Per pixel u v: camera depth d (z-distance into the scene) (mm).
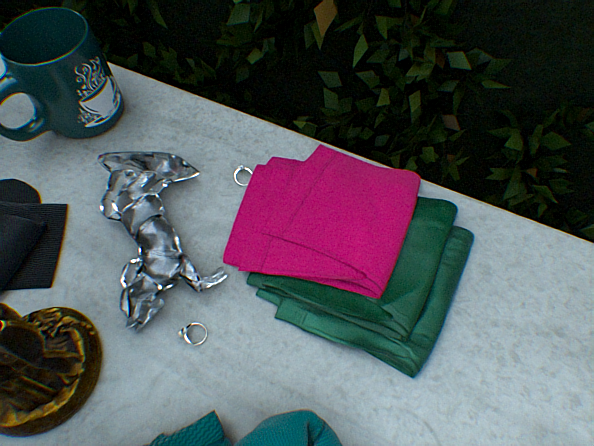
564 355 375
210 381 365
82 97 439
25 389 319
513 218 438
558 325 387
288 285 386
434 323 374
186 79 888
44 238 424
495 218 438
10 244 401
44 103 436
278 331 385
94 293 401
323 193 428
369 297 381
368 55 718
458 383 364
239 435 346
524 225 434
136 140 485
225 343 380
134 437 345
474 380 365
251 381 365
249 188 451
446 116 724
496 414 353
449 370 369
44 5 997
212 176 462
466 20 601
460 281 406
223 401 357
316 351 376
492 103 687
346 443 343
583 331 384
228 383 364
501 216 439
